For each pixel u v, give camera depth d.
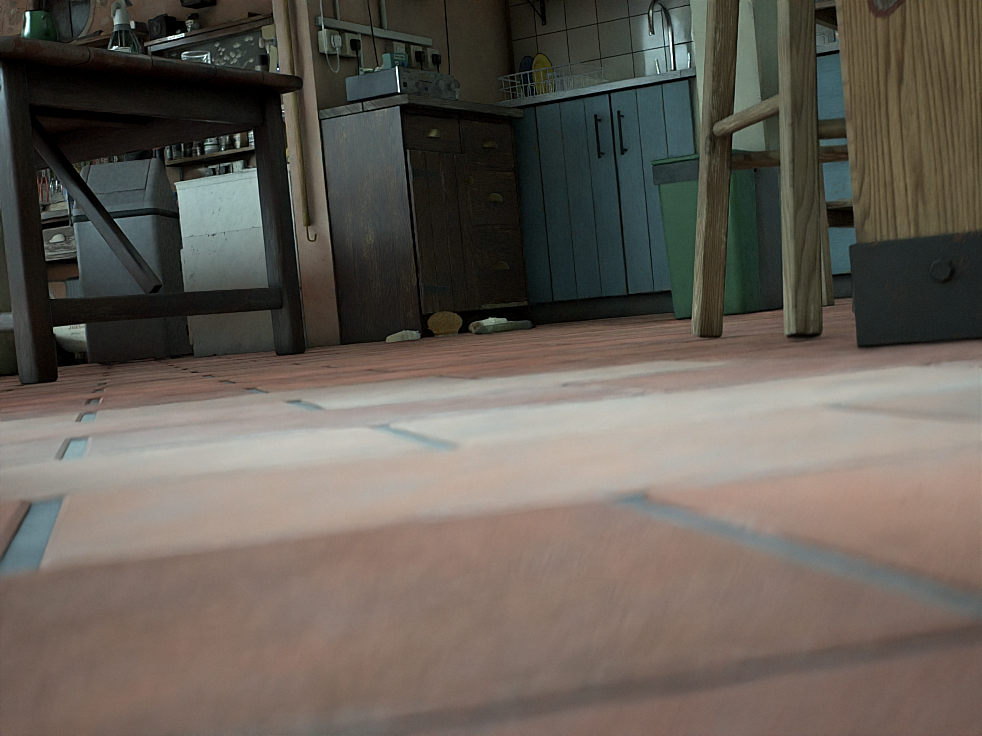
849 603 0.277
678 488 0.470
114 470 0.750
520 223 5.912
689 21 6.182
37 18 3.513
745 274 3.793
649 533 0.383
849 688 0.219
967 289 1.249
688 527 0.387
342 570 0.370
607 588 0.314
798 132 1.610
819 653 0.250
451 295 5.405
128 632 0.316
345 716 0.232
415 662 0.263
